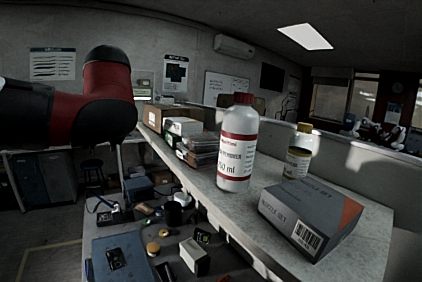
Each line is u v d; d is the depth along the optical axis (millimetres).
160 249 560
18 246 882
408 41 1409
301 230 163
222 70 2985
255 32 2626
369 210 236
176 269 488
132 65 2103
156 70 2324
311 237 151
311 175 378
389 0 932
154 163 2737
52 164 1395
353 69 3389
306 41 2570
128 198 774
